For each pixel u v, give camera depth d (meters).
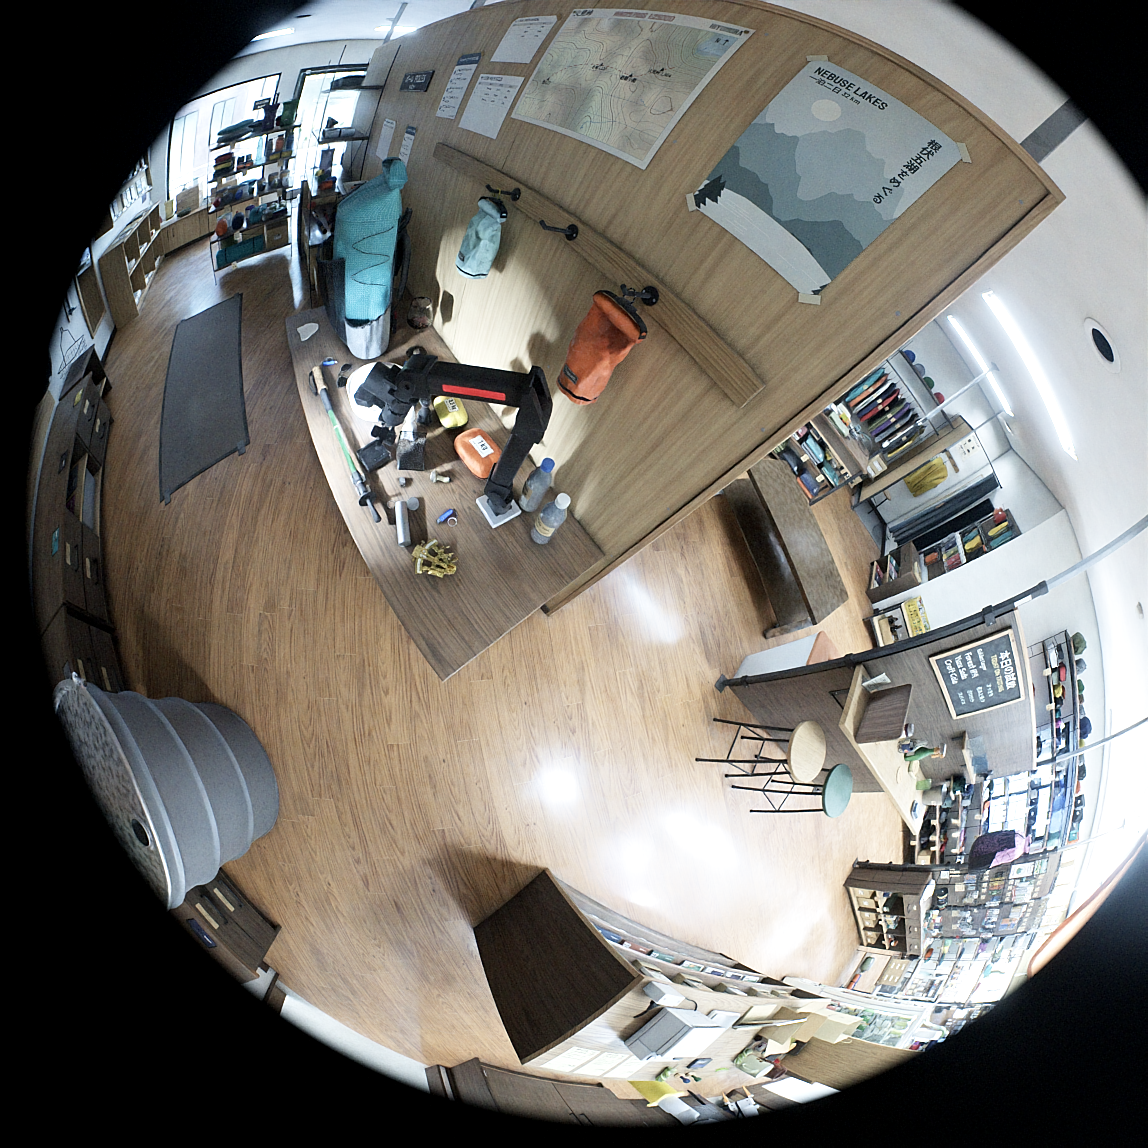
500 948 0.517
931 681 0.959
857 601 3.134
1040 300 0.543
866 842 1.744
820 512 3.485
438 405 0.912
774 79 0.194
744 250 0.416
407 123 0.594
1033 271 0.463
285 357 1.300
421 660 1.203
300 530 1.108
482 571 0.821
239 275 1.134
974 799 1.568
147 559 0.472
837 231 0.316
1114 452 0.433
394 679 1.106
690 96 0.277
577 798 1.219
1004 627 0.686
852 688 1.088
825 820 1.706
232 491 0.926
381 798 0.828
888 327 0.347
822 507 3.569
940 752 0.913
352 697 0.972
